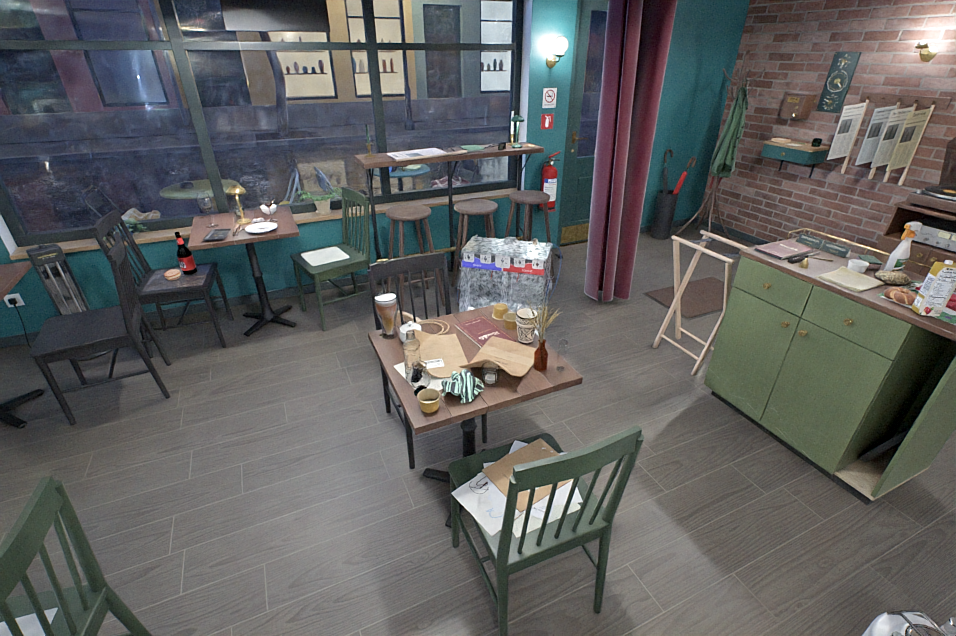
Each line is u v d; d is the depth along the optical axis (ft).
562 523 4.503
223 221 10.314
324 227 12.157
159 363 9.880
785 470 7.396
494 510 4.962
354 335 10.860
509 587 5.780
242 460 7.556
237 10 9.585
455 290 12.896
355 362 9.924
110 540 6.322
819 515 6.682
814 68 13.237
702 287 13.004
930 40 10.938
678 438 8.001
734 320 7.935
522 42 12.560
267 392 9.052
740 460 7.574
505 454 5.673
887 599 5.662
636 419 8.410
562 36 12.038
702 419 8.413
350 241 12.614
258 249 11.721
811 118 13.580
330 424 8.284
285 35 40.388
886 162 11.885
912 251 10.869
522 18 12.280
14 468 7.403
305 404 8.749
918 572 5.955
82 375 9.150
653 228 16.395
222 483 7.155
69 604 4.133
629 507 6.793
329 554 6.153
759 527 6.512
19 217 9.932
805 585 5.808
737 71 14.299
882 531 6.461
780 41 13.901
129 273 8.737
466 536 5.625
